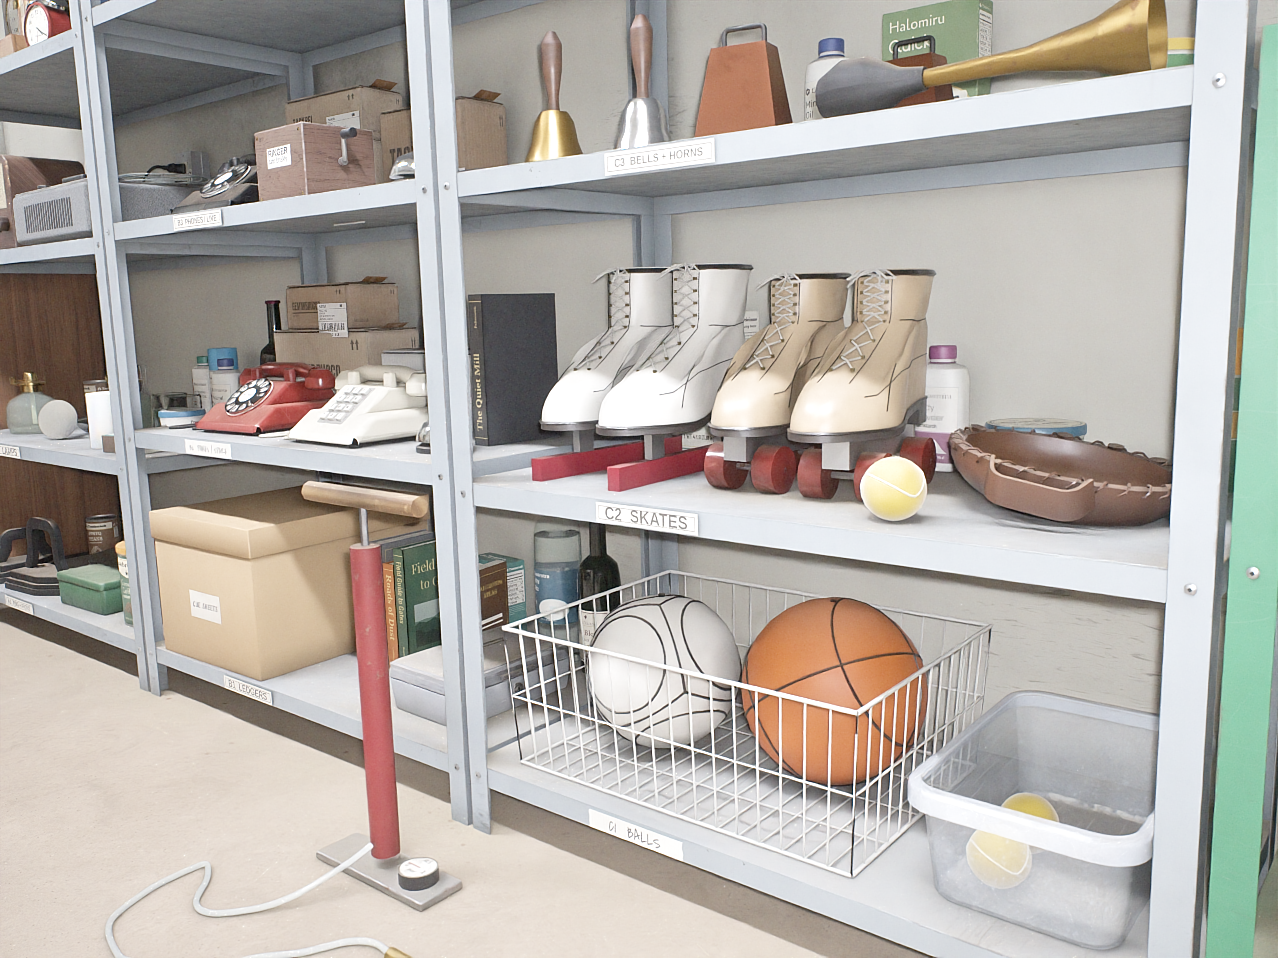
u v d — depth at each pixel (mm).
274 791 1647
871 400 1172
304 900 1338
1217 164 821
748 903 1305
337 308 2046
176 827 1539
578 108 1816
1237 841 879
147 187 2103
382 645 1340
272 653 1861
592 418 1407
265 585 1839
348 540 1970
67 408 2419
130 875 1410
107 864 1440
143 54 2126
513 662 1679
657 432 1331
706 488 1325
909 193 1468
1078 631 1405
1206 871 1164
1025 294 1388
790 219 1590
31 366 2778
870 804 1332
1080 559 930
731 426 1225
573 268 1873
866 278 1263
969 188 1415
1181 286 1272
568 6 1799
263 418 1858
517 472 1498
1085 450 1181
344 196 1503
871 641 1306
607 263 1823
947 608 1517
